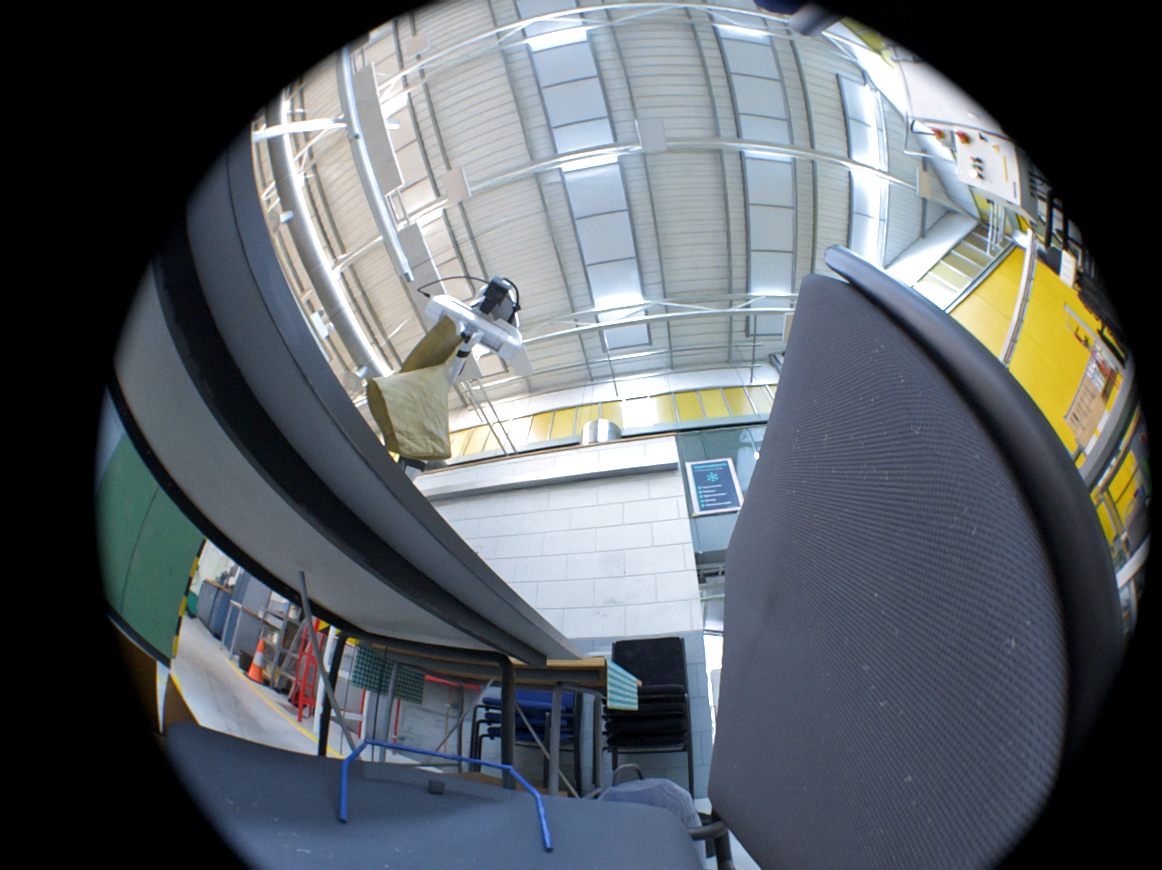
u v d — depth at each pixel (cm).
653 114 331.6
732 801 17.8
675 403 742.3
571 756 161.7
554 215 525.9
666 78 250.9
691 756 107.6
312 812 5.6
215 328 6.3
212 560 309.5
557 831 15.8
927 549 6.9
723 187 462.4
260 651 163.1
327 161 230.7
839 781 7.2
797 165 385.7
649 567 237.3
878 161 290.1
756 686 20.4
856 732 7.8
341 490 19.3
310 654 152.5
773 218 504.4
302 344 10.9
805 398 17.6
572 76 242.2
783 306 682.6
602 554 250.6
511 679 48.9
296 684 157.0
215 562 318.5
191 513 19.8
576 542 261.1
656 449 309.6
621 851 12.9
